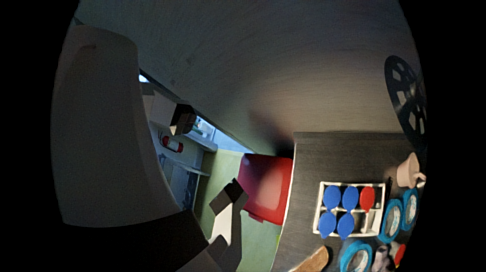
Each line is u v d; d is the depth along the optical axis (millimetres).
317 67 186
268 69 248
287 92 292
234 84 334
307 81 231
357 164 209
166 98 64
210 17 165
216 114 574
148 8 125
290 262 246
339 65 150
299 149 365
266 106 387
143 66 318
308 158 334
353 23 71
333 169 266
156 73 358
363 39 74
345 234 134
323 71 185
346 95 196
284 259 262
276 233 1010
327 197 203
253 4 132
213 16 162
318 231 206
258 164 720
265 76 270
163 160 1336
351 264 103
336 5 71
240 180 770
